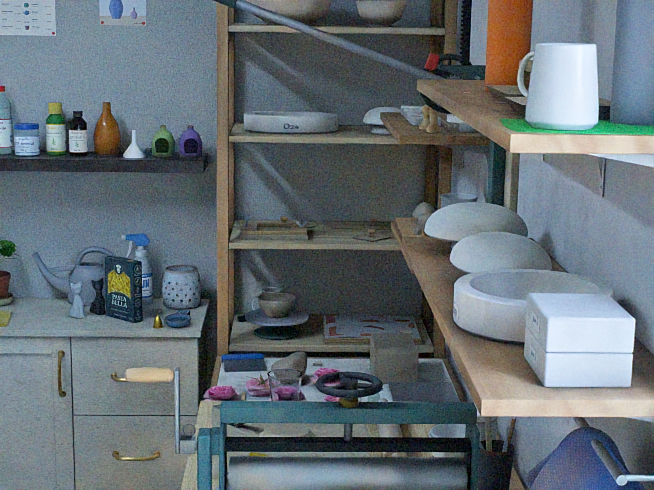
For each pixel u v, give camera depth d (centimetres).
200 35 380.0
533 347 152.6
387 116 328.9
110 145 373.6
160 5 377.7
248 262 395.5
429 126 287.5
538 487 166.7
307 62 382.7
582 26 203.2
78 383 360.2
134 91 382.9
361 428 273.3
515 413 142.2
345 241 357.8
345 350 360.5
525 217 250.5
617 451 163.4
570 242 210.4
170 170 368.4
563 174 216.2
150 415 363.5
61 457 364.8
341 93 385.1
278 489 215.0
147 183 389.1
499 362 156.7
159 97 383.6
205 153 385.7
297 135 351.1
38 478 366.8
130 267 360.9
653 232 162.6
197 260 394.9
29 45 379.0
